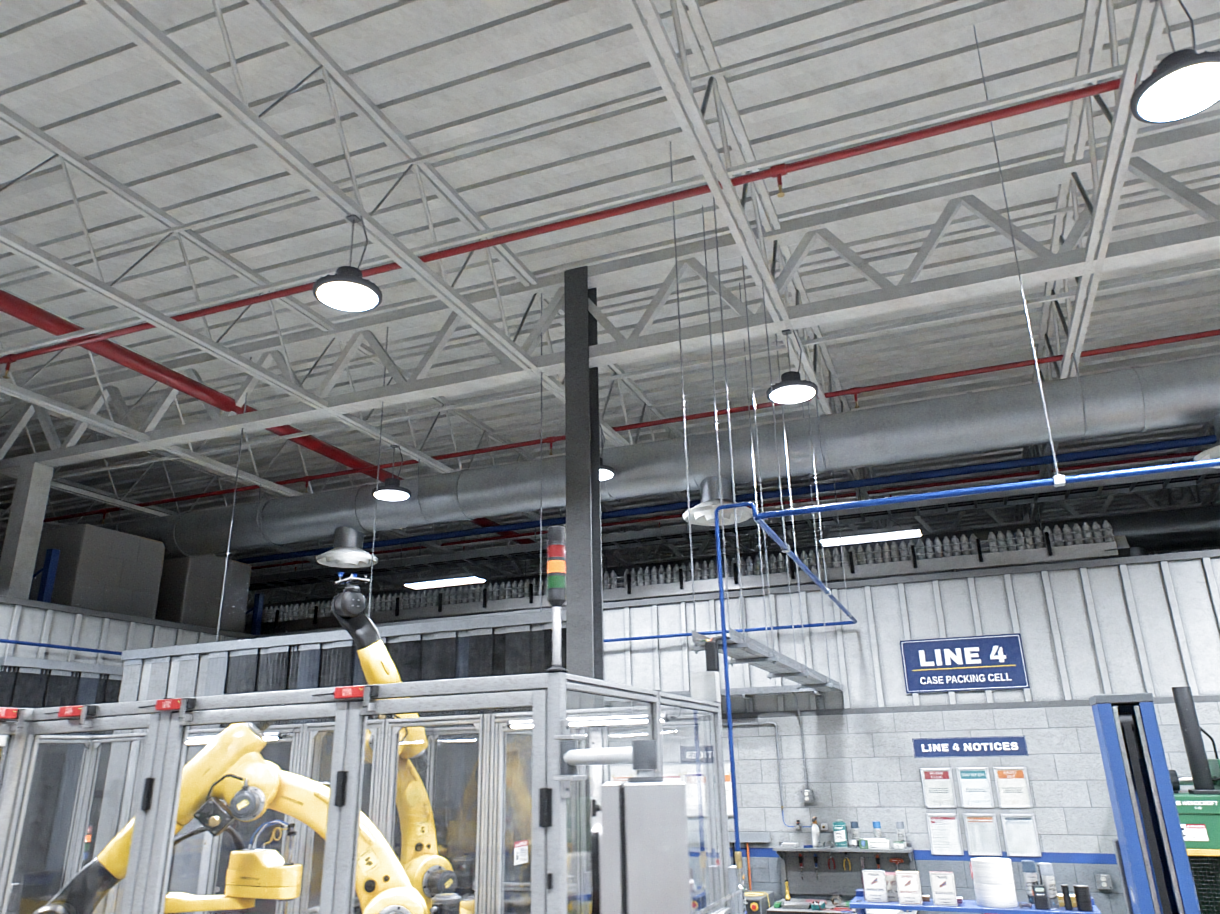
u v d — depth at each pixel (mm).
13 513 8746
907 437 7376
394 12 4731
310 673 7069
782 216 6597
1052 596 7772
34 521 8772
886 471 12655
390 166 5809
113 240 6748
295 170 4670
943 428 7277
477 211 6488
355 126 5551
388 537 15146
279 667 7194
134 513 13618
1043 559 8396
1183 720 6796
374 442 10900
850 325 8346
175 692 7523
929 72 5242
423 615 10659
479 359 8748
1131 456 12155
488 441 10488
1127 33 5069
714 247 6778
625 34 4905
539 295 7384
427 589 14629
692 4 4651
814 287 7655
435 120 5573
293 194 6067
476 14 4804
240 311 7815
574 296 7104
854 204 6457
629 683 8884
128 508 10462
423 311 7642
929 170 6175
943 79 5356
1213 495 11084
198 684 7458
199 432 8205
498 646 6560
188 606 10282
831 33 4992
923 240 6782
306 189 6035
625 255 7021
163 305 7689
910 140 4732
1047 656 7651
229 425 8073
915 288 6103
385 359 7710
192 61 3999
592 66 5175
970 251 7180
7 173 5991
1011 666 7702
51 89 5220
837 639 8286
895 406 7539
